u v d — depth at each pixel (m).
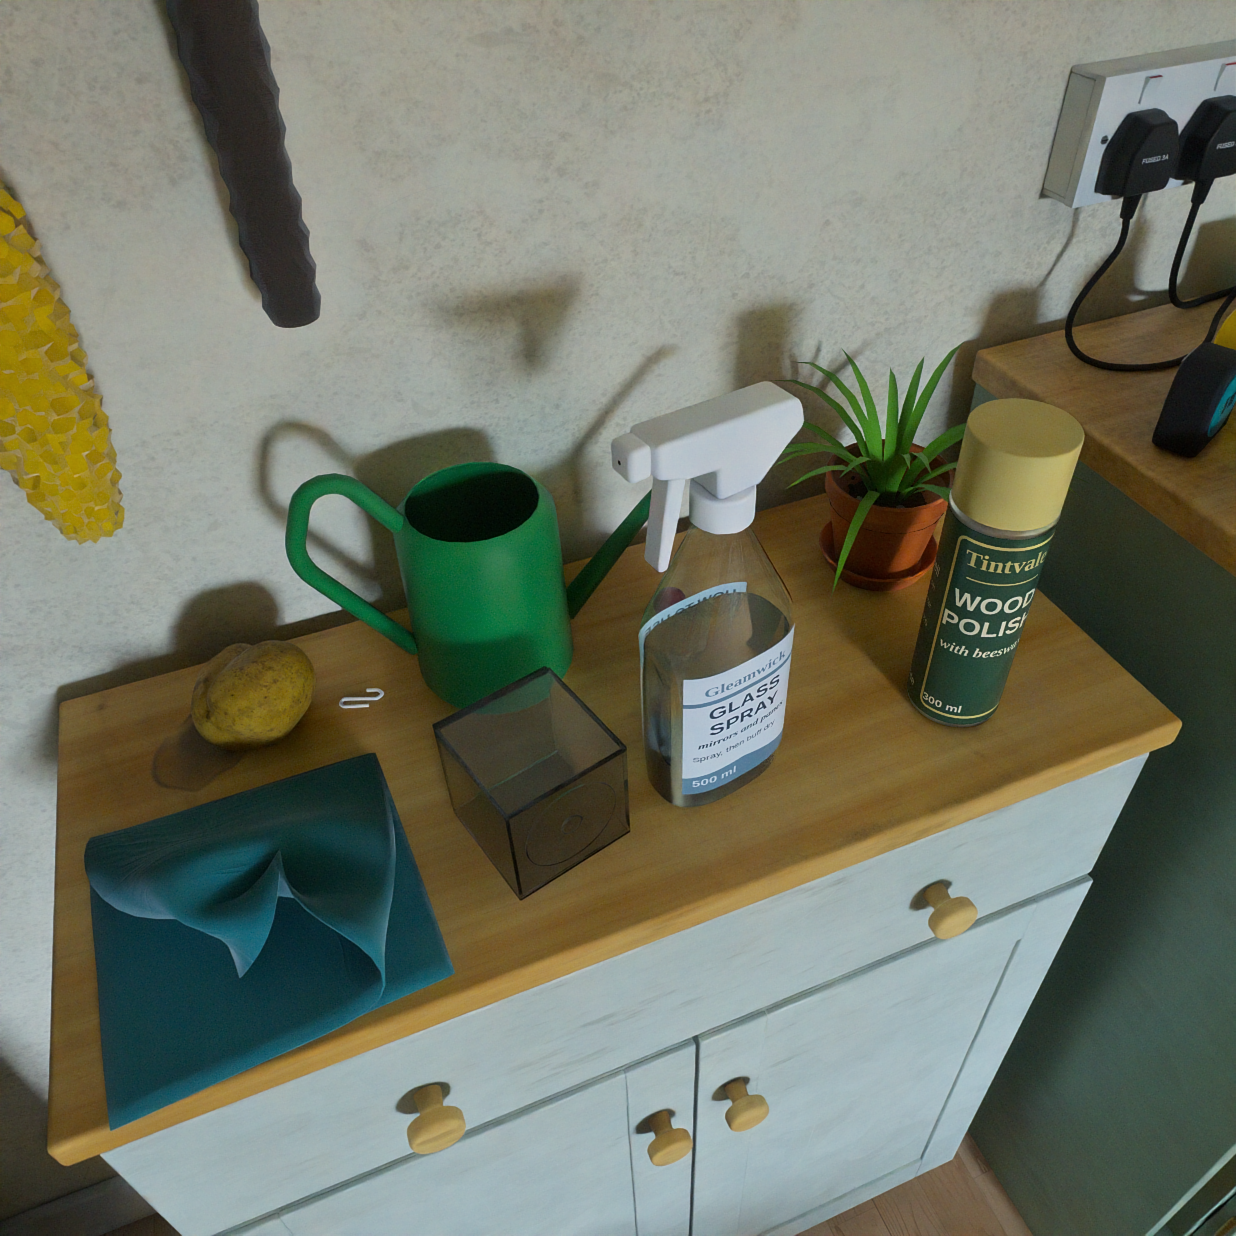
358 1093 0.547
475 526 0.680
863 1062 0.822
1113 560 0.728
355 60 0.530
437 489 0.648
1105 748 0.625
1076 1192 1.017
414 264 0.609
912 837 0.596
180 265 0.561
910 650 0.693
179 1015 0.509
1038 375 0.764
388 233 0.592
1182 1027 0.797
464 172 0.587
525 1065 0.601
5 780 0.734
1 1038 0.908
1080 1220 1.025
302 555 0.588
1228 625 0.648
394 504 0.710
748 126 0.634
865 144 0.672
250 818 0.589
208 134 0.478
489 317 0.649
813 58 0.622
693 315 0.705
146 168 0.526
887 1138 0.988
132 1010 0.512
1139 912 0.808
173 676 0.697
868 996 0.725
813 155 0.663
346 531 0.710
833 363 0.779
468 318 0.644
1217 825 0.704
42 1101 0.988
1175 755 0.723
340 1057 0.512
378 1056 0.531
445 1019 0.527
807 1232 1.141
